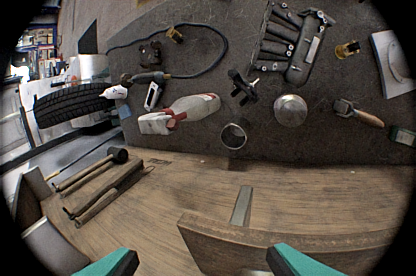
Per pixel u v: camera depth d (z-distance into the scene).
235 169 0.393
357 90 0.235
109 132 1.235
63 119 0.468
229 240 0.078
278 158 0.401
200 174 0.390
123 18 1.339
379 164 0.247
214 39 0.343
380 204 0.144
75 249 0.119
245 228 0.085
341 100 0.252
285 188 0.287
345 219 0.162
